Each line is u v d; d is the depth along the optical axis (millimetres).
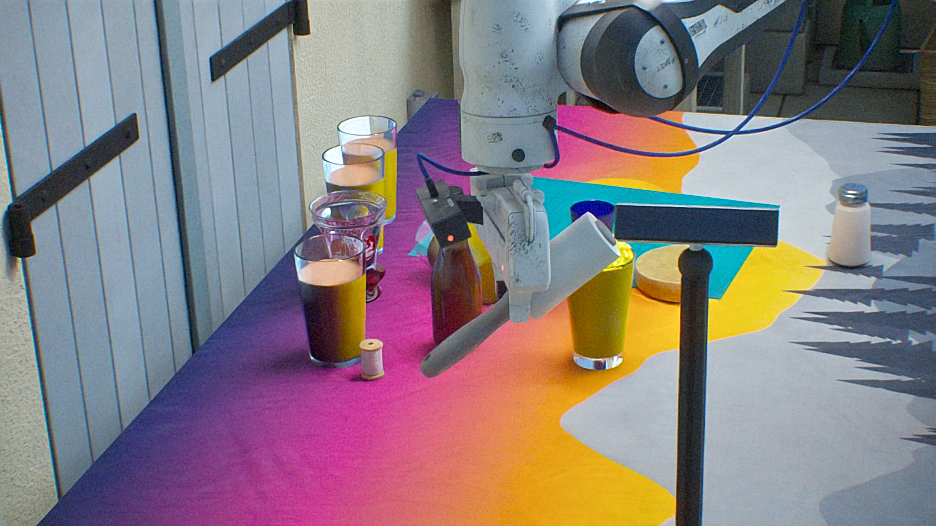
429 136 2826
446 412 1941
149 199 2202
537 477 1802
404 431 1903
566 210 2497
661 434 1878
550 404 1950
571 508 1742
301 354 2091
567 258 1532
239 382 2027
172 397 1997
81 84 1997
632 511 1733
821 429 1875
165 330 2281
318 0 2750
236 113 2461
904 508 1720
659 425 1896
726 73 4054
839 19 5650
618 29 1417
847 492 1752
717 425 1892
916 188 2536
